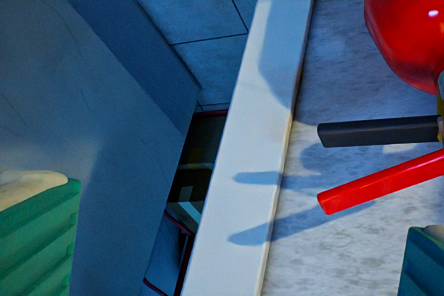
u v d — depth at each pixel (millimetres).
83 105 1615
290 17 667
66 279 104
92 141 1632
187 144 2270
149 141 1863
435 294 90
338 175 533
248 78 634
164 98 1958
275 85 612
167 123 1962
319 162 549
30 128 1441
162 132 1931
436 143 513
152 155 1870
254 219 524
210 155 2193
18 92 1420
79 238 1550
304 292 479
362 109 566
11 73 1407
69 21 1600
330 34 645
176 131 2004
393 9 432
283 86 607
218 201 551
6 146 1372
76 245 1537
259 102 607
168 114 1969
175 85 2025
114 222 1678
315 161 552
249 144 578
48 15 1533
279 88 607
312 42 648
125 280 1694
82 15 1646
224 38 1946
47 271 94
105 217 1647
